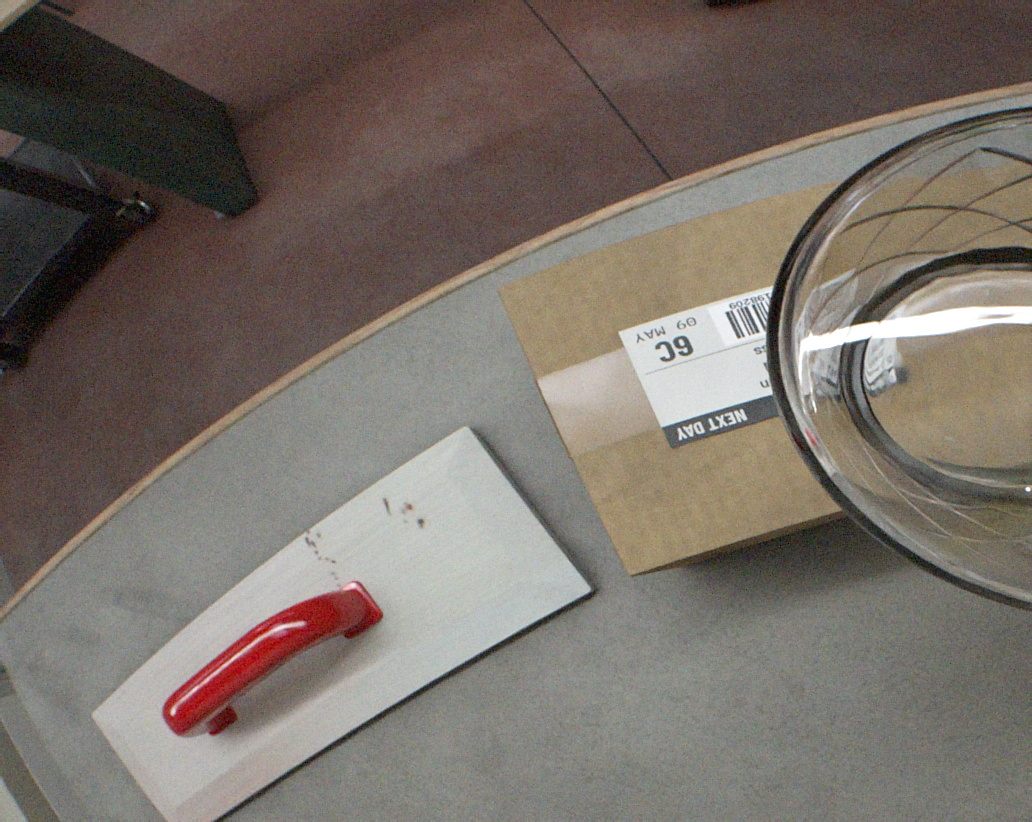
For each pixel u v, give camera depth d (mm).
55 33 400
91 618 467
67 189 787
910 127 380
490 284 410
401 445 439
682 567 461
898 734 488
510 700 484
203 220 1108
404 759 495
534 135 1100
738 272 315
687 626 471
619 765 495
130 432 1246
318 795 503
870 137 383
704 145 1119
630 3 993
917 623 470
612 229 401
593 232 402
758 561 461
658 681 480
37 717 490
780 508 346
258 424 431
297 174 1093
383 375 425
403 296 1195
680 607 468
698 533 349
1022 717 485
